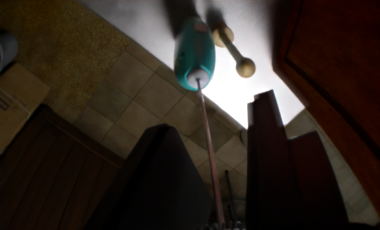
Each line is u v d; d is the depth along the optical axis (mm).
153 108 1359
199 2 212
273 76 250
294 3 205
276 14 216
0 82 1019
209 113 1381
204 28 151
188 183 63
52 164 1111
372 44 101
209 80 127
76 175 1184
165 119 1395
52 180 1046
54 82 1263
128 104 1347
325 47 153
